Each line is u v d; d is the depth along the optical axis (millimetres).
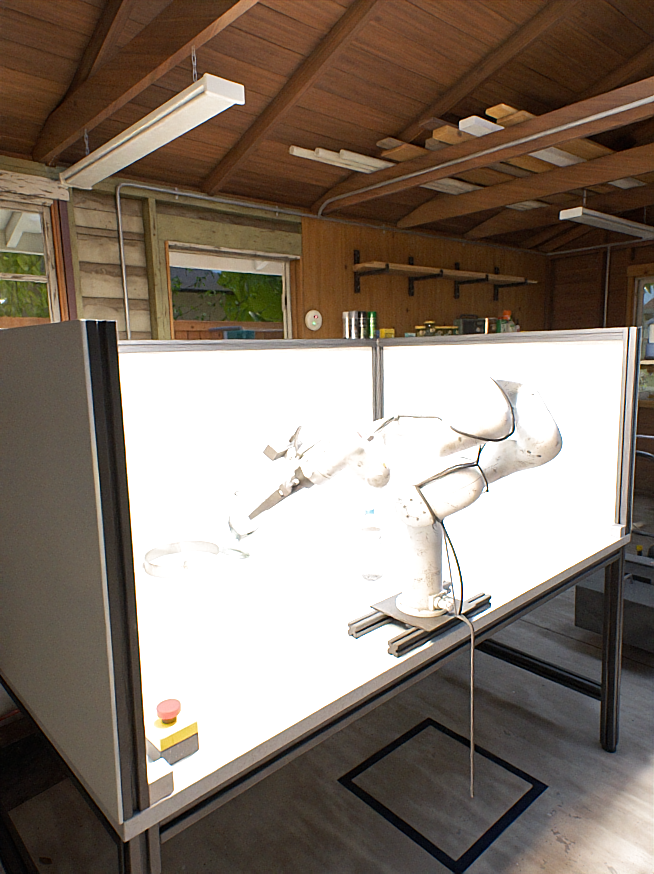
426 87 3147
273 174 3595
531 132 2860
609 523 2095
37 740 2224
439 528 1369
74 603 881
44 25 2273
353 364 2695
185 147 3151
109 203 3205
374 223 4396
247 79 2777
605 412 2060
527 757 2122
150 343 1983
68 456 829
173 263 4228
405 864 1705
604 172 3474
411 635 1292
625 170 3391
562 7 2737
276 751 1043
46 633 1000
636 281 5446
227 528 2204
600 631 2696
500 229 4959
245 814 1895
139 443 2032
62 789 2032
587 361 2084
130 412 2000
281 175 3626
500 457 1281
